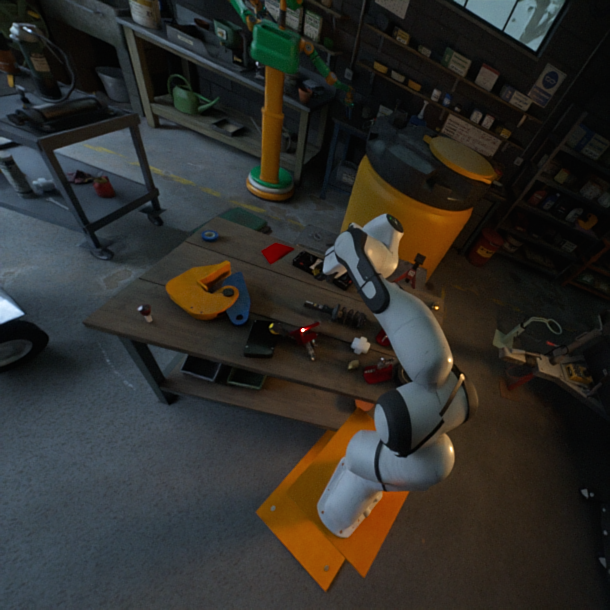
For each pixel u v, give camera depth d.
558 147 2.605
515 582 1.447
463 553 1.441
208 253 1.135
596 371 2.043
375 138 1.840
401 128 1.970
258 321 0.996
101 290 1.578
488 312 2.818
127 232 1.865
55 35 2.307
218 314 0.973
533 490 1.802
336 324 1.153
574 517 1.792
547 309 3.291
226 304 0.966
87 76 2.570
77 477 1.110
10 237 1.572
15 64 1.343
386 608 1.207
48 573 0.951
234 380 1.338
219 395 1.281
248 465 1.336
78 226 1.471
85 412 1.237
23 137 1.144
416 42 2.509
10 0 2.063
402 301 0.572
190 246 1.124
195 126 2.613
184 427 1.335
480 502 1.631
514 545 1.555
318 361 1.022
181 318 0.934
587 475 2.032
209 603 1.039
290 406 1.366
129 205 1.671
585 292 3.983
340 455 0.978
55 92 1.352
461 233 3.104
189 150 2.644
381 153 1.738
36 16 2.054
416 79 2.700
